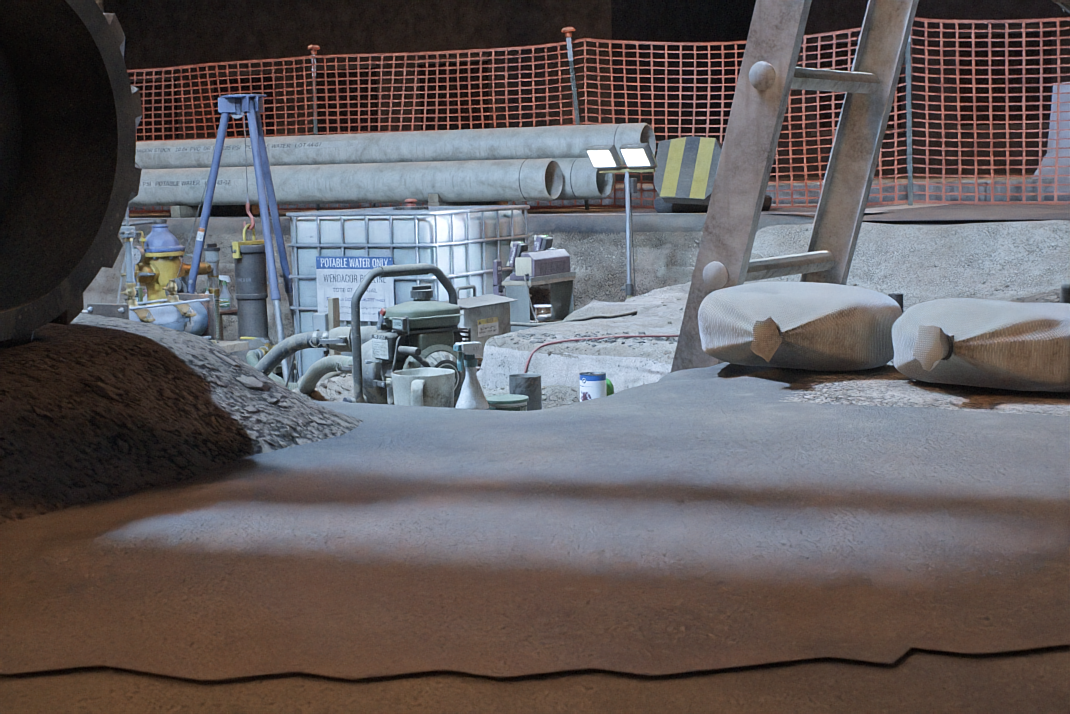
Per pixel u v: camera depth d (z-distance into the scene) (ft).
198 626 3.730
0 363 5.853
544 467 5.500
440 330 14.674
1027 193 36.004
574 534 4.577
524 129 39.129
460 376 14.698
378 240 31.005
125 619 3.804
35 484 5.133
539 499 5.029
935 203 36.947
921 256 26.828
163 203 42.438
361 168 39.378
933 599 3.810
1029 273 25.624
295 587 4.062
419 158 40.345
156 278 33.686
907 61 36.746
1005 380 6.621
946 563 4.147
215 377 6.424
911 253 26.989
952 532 4.490
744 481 5.201
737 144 8.279
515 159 37.669
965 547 4.313
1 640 3.654
